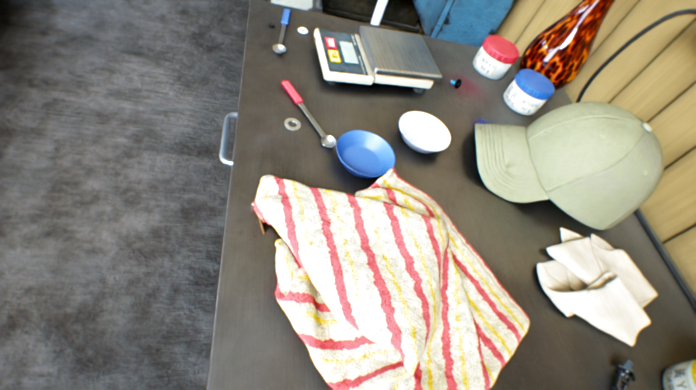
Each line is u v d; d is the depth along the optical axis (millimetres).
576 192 522
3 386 956
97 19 1832
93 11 1858
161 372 1060
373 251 391
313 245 383
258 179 467
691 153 588
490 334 412
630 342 459
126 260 1212
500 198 560
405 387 347
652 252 578
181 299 1186
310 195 436
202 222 1357
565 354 436
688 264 579
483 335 410
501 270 482
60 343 1039
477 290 444
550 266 503
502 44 736
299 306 358
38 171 1308
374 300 349
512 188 554
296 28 681
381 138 538
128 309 1131
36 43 1643
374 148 544
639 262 557
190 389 1055
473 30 1010
